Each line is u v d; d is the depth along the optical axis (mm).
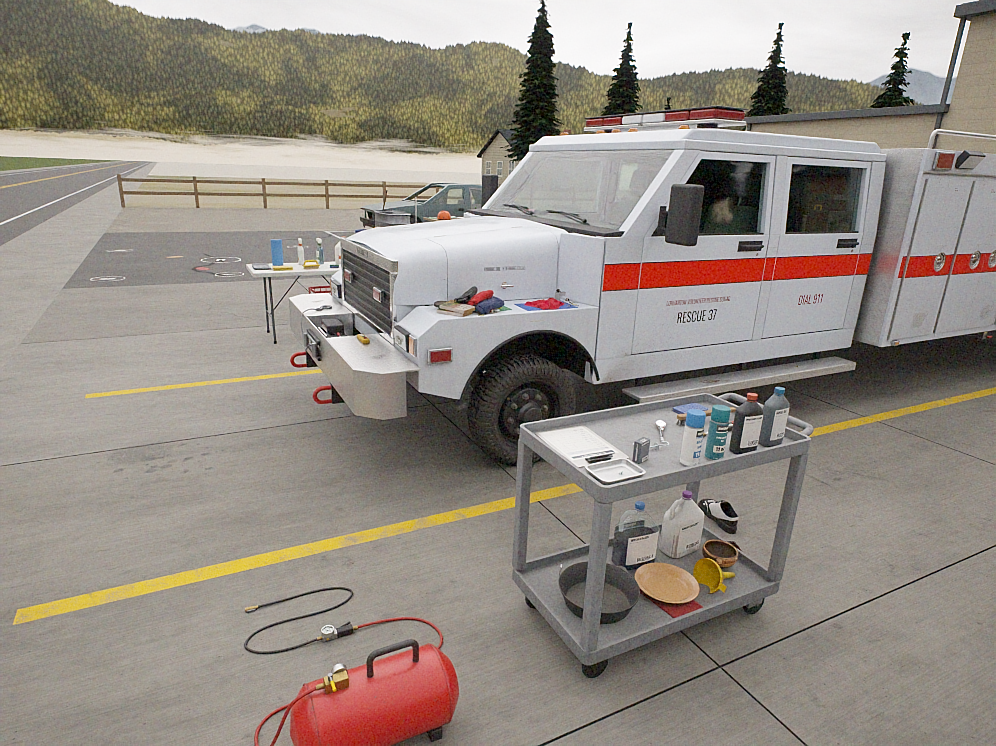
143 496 3409
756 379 4449
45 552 2900
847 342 5083
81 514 3217
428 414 4691
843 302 4902
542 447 2256
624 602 2467
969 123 12121
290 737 2014
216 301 8156
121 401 4716
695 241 3545
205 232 15767
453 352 3442
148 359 5717
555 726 2091
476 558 2977
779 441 2403
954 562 3090
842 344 5060
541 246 3895
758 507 3539
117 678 2216
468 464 3922
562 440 2370
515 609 2641
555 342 4276
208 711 2098
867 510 3551
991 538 3315
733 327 4412
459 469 3852
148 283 9148
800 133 15335
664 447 2352
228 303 8068
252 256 12108
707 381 4351
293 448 4049
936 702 2247
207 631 2453
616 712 2164
